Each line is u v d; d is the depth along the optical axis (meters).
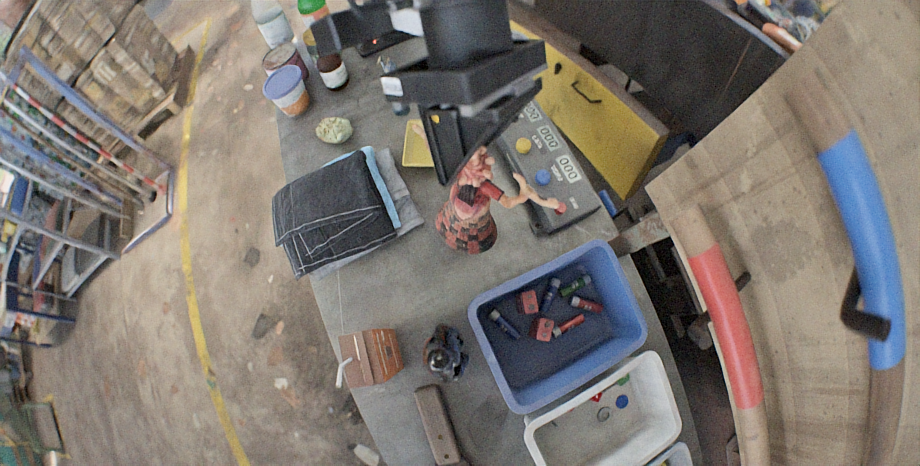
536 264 0.417
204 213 1.347
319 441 1.055
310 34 0.444
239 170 1.418
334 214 0.386
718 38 0.378
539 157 0.426
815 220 0.101
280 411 1.084
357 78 0.512
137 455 0.864
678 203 0.236
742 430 0.127
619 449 0.316
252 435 1.035
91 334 1.072
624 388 0.360
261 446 1.023
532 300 0.354
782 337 0.141
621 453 0.305
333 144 0.470
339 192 0.393
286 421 1.072
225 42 1.793
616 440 0.336
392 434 0.350
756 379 0.125
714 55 0.411
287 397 1.103
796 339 0.126
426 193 0.445
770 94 0.107
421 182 0.450
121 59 0.933
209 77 1.670
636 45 0.605
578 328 0.386
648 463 0.280
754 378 0.125
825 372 0.092
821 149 0.057
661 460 0.266
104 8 0.570
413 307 0.400
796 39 0.297
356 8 0.106
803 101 0.058
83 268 1.053
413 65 0.182
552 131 0.439
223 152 1.457
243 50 1.734
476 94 0.145
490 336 0.383
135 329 1.132
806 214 0.108
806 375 0.112
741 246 0.175
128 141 1.001
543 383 0.339
